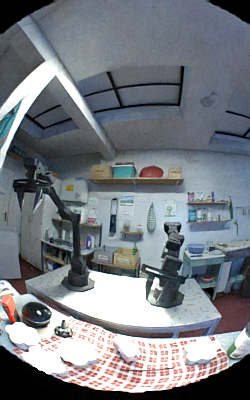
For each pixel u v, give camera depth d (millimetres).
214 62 567
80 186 2273
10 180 1866
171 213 2073
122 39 520
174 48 562
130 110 1735
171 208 2093
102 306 399
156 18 258
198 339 142
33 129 1875
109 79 1193
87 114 1367
